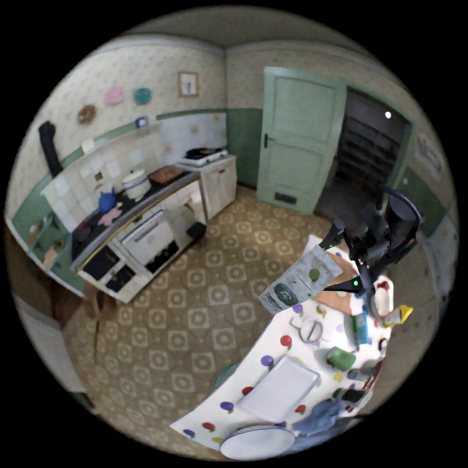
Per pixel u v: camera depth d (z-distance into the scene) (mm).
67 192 523
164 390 525
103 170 762
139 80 518
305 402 164
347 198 2442
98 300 908
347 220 1912
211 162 1454
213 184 1553
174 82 802
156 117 975
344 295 445
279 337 383
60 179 411
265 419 134
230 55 799
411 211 68
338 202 2290
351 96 1289
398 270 868
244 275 1353
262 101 1270
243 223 1863
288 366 297
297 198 1877
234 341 919
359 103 1280
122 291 914
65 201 526
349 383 154
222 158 1550
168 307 1109
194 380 651
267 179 1881
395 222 97
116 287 818
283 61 643
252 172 2226
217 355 831
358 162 2345
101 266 664
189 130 1403
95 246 600
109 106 500
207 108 1382
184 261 1469
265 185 1949
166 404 408
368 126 1567
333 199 2355
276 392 227
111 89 377
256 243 1628
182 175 1106
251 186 2435
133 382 492
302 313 435
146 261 1072
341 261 570
